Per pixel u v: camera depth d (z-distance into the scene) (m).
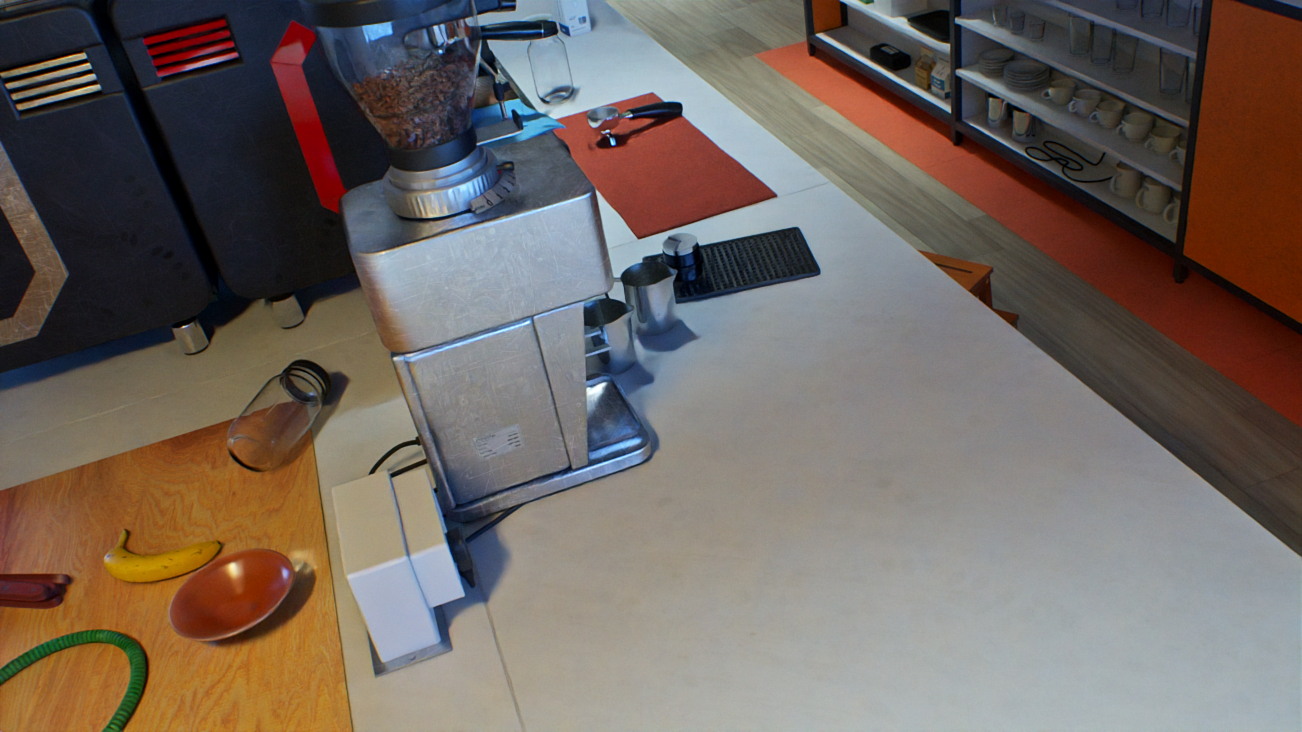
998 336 1.628
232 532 1.524
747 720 1.146
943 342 1.637
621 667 1.229
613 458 1.485
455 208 1.279
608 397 1.600
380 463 1.548
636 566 1.355
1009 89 3.837
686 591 1.308
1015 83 3.807
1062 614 1.195
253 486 1.603
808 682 1.174
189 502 1.596
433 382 1.344
